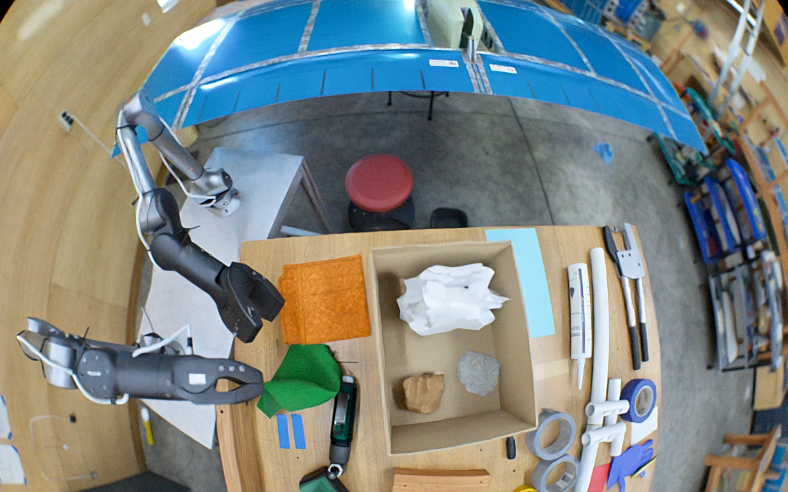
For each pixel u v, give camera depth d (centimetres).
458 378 53.6
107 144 105.9
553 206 169.9
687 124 64.9
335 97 198.3
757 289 95.7
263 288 48.6
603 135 196.3
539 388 52.8
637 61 72.6
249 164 80.2
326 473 43.9
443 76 60.0
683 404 121.6
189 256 40.1
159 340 53.4
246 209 75.1
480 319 43.8
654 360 53.2
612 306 58.3
